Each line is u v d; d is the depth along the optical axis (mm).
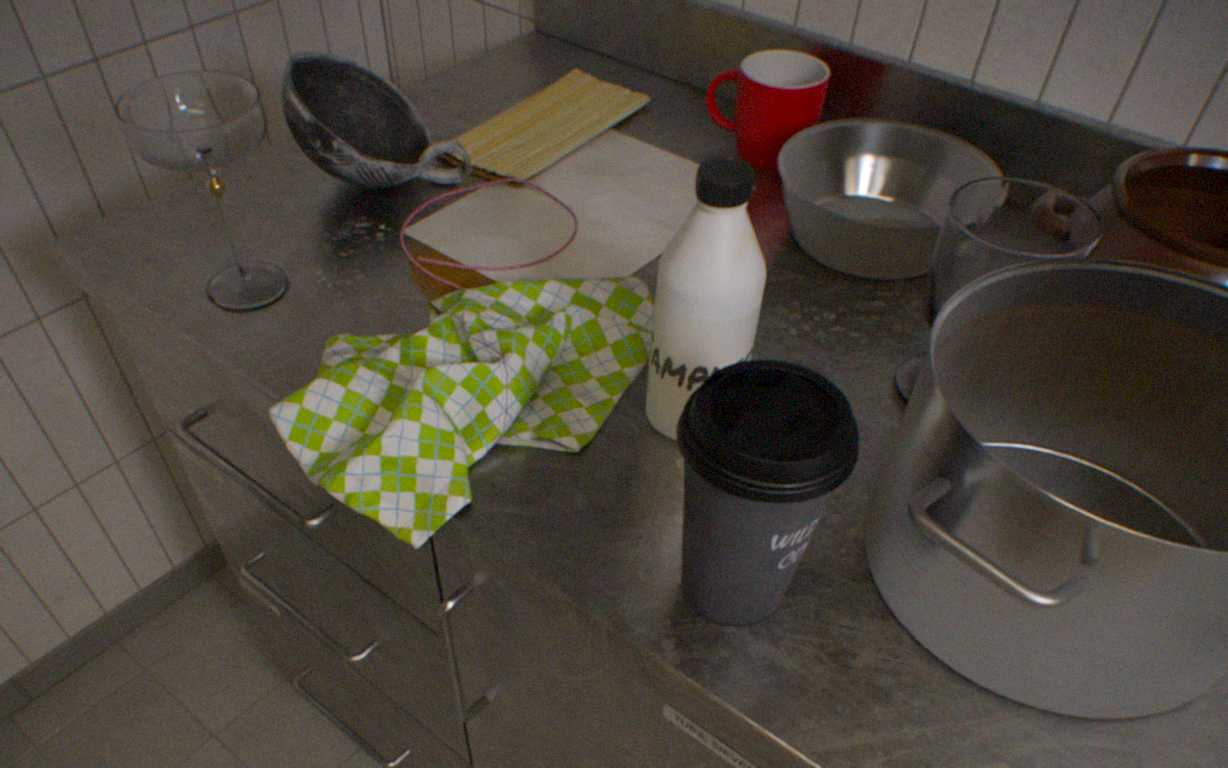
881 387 731
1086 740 529
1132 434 639
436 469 638
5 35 1020
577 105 1026
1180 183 751
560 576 602
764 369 501
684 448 483
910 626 567
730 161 559
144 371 957
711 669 557
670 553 616
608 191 920
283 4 1249
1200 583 433
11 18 1016
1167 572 432
